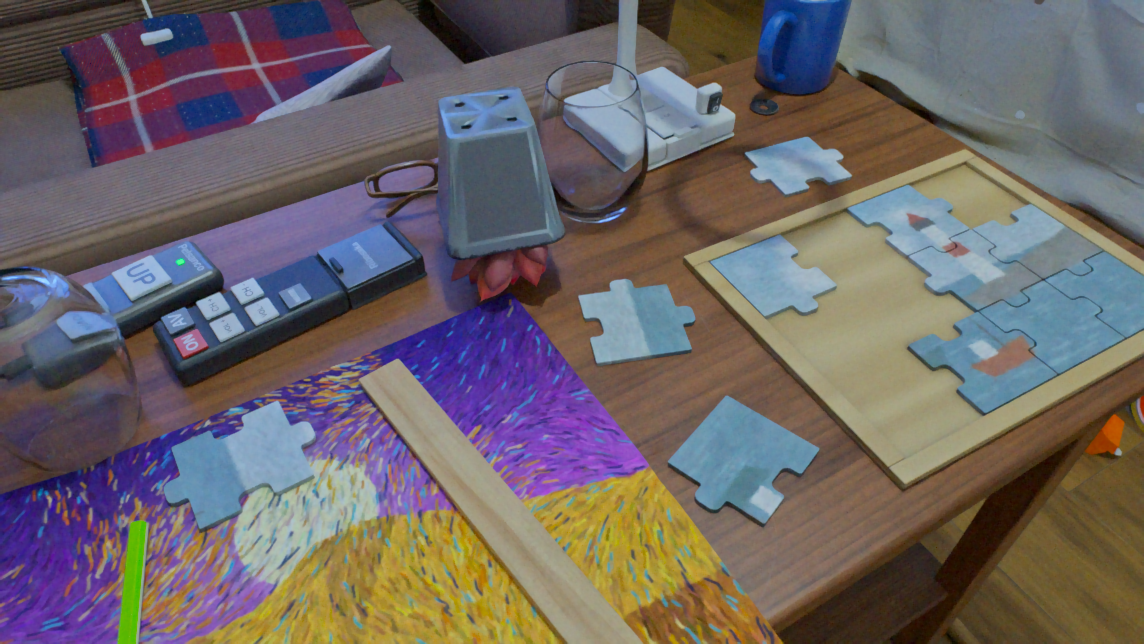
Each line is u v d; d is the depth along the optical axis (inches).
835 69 32.46
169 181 27.75
